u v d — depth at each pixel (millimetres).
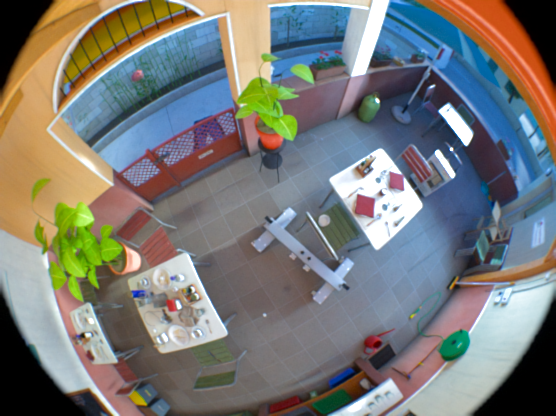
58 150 781
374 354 1696
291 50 3623
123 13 574
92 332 1013
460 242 2244
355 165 1866
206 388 942
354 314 1957
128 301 1875
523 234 1001
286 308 2007
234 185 2575
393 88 3085
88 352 820
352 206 1700
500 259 1232
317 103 2451
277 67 3620
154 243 1813
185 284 1415
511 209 1808
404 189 1745
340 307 2001
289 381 1591
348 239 1882
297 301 2040
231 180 2602
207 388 942
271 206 2476
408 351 1547
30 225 743
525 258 721
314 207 2478
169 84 3216
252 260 2220
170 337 1186
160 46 2390
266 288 2097
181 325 1264
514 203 1701
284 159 2733
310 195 2539
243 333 1868
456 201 2532
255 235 2335
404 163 2774
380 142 2909
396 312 1923
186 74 3186
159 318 1265
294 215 2280
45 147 636
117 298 1862
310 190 2565
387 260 2209
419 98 3537
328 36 4081
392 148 2876
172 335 1203
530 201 1191
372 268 2177
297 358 1741
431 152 2904
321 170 2679
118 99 2672
